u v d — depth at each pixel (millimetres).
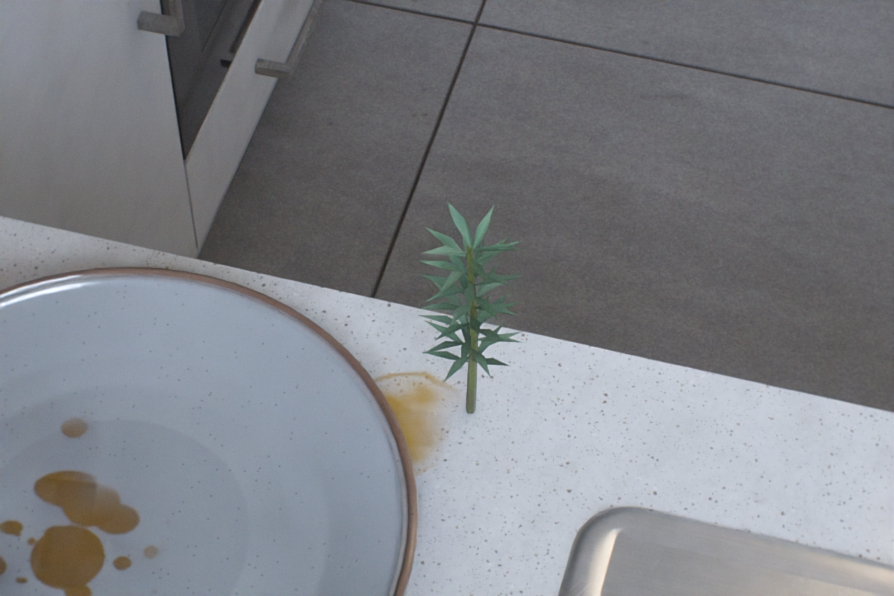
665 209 2141
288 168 2176
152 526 867
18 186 1450
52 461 887
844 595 853
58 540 861
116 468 885
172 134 1771
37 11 1414
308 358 905
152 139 1721
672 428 908
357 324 943
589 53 2280
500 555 868
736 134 2206
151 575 852
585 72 2262
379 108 2229
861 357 2023
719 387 921
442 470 894
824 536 873
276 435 894
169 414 902
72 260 966
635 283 2081
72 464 886
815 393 1997
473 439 904
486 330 857
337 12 2320
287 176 2169
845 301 2067
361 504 863
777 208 2142
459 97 2239
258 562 856
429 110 2227
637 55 2281
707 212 2138
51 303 923
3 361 912
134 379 913
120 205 1677
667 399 917
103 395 908
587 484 890
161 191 1776
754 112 2226
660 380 924
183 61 1757
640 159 2184
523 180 2165
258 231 2122
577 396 918
